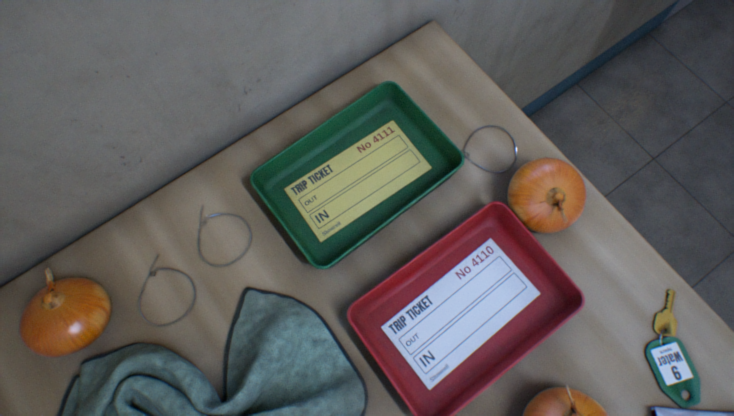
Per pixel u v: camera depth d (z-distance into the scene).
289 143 0.599
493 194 0.573
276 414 0.449
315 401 0.461
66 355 0.516
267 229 0.561
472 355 0.508
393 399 0.498
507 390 0.500
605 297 0.531
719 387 0.499
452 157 0.570
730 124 1.444
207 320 0.527
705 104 1.468
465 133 0.601
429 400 0.493
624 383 0.501
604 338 0.516
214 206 0.571
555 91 1.413
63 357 0.515
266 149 0.596
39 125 0.412
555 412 0.446
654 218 1.347
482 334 0.513
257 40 0.492
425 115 0.571
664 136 1.433
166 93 0.473
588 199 0.570
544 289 0.531
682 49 1.537
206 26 0.438
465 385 0.496
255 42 0.493
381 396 0.499
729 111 1.459
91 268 0.547
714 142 1.425
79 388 0.488
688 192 1.372
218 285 0.539
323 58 0.586
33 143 0.422
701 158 1.408
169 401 0.448
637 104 1.471
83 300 0.484
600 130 1.442
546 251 0.514
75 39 0.370
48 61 0.371
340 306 0.530
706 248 1.317
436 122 0.607
